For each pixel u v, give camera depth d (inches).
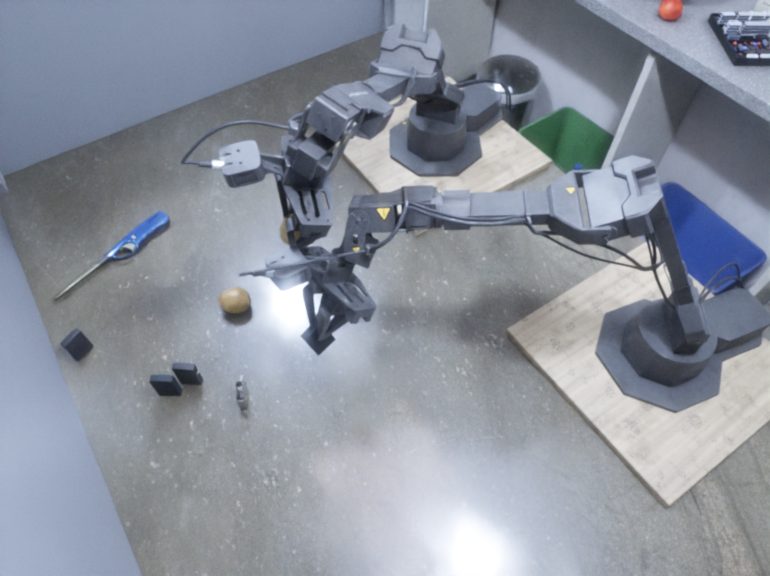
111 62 48.61
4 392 26.44
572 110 87.67
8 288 37.04
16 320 34.89
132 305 42.28
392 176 48.74
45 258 44.84
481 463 35.47
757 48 53.88
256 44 55.14
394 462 35.54
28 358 33.11
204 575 31.96
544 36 88.55
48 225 46.79
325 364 39.43
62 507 25.83
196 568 32.17
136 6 46.59
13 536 19.83
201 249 45.24
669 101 68.31
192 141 52.46
